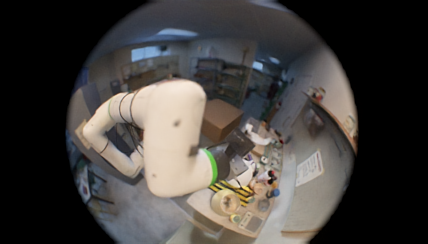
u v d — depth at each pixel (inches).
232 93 113.13
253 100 176.52
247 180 19.06
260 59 149.36
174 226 28.86
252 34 38.32
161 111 3.78
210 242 17.22
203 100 5.19
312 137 15.58
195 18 22.74
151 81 88.31
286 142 35.29
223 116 77.12
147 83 84.39
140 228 18.03
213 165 6.90
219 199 14.76
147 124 3.99
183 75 132.65
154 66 80.39
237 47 68.24
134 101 4.42
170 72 107.56
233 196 18.67
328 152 6.76
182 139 4.42
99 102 17.22
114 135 30.27
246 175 19.18
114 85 46.16
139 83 77.39
